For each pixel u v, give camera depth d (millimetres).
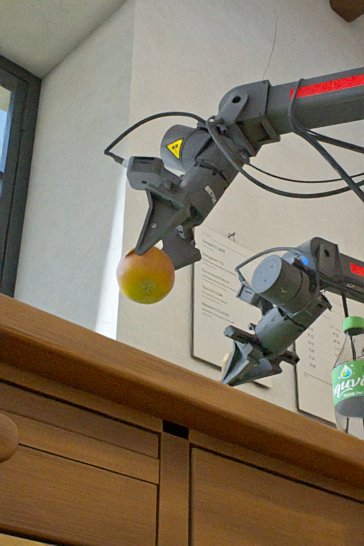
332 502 800
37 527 578
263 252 1382
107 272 1608
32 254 1868
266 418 721
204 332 1658
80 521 603
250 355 1297
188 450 702
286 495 760
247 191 1954
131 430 666
